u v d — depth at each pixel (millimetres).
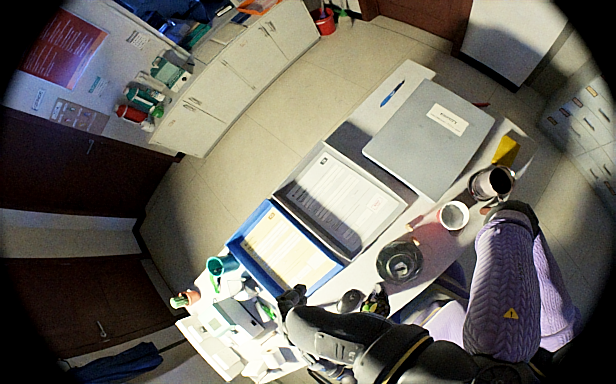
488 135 550
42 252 990
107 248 1738
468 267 1160
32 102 624
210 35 1394
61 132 1012
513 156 497
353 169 683
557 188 962
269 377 659
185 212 2039
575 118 655
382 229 626
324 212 692
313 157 727
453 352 79
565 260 841
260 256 744
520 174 496
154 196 2280
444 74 1385
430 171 540
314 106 1720
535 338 59
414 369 81
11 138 613
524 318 75
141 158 1864
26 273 709
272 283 716
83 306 1022
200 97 1465
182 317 1763
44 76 600
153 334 1355
